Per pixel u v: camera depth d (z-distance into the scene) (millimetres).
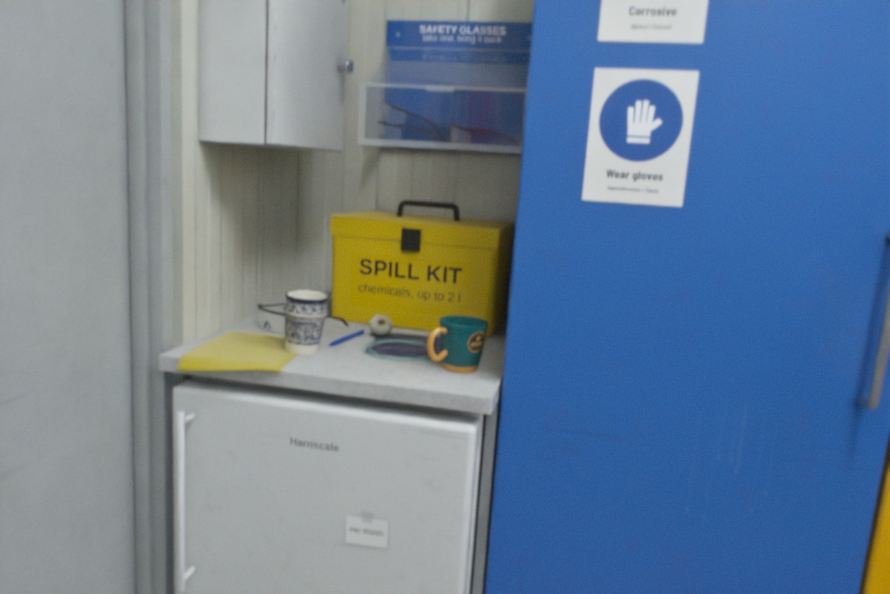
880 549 1065
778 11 973
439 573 1158
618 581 1167
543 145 1074
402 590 1178
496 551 1207
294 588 1225
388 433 1135
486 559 1255
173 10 1180
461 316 1259
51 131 997
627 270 1078
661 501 1128
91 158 1082
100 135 1097
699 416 1091
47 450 1053
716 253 1045
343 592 1205
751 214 1025
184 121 1217
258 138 1238
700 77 1009
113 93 1116
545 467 1161
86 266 1095
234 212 1422
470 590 1256
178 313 1277
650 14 1009
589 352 1112
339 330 1467
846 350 1028
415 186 1740
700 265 1053
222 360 1185
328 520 1187
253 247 1519
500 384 1185
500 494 1187
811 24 967
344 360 1243
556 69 1051
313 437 1166
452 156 1707
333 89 1485
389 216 1588
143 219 1177
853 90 969
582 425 1135
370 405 1174
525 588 1206
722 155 1020
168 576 1315
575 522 1166
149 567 1299
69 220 1049
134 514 1286
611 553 1161
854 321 1019
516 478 1176
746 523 1104
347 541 1181
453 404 1104
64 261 1048
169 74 1162
